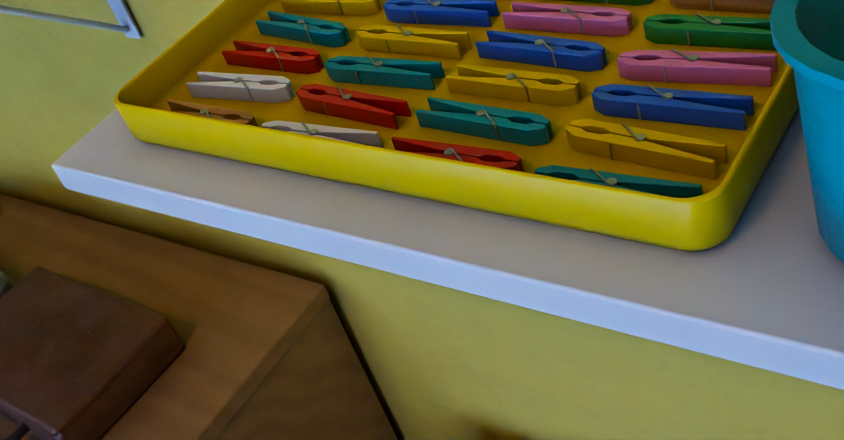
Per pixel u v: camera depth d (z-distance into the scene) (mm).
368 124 523
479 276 427
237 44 617
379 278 1014
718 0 508
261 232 507
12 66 1134
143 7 907
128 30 932
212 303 1086
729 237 396
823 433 800
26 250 1268
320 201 490
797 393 783
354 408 1150
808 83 317
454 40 554
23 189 1376
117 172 565
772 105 404
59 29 1018
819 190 351
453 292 956
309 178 508
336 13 627
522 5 554
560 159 456
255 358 1002
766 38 471
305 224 480
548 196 414
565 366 939
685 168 423
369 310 1073
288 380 1044
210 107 563
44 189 1335
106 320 1033
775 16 326
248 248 1127
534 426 1052
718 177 418
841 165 326
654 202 382
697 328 372
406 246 446
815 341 347
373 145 503
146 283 1146
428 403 1151
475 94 514
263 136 501
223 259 1140
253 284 1091
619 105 463
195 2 859
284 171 519
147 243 1206
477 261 426
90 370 981
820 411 783
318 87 546
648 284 389
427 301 994
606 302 391
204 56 621
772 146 414
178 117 534
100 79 1043
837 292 361
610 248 410
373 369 1168
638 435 953
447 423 1160
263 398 1017
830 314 354
